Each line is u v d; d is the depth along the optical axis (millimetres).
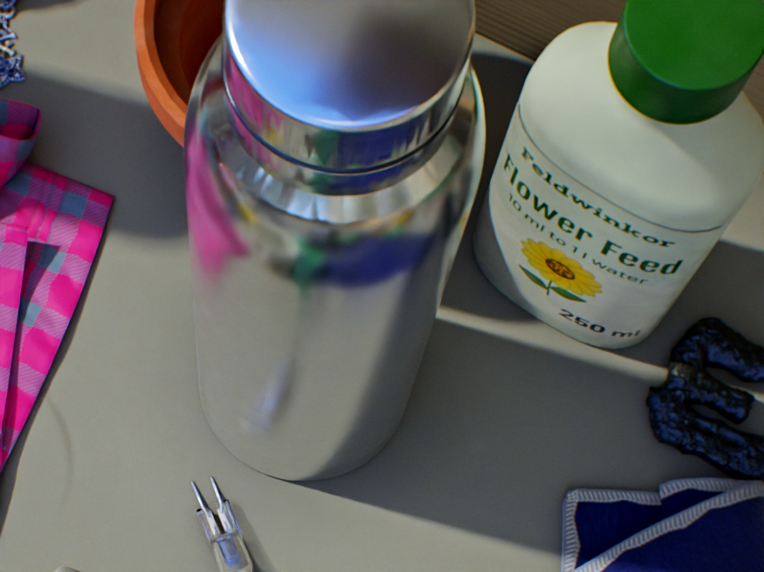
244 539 656
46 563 655
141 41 605
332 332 493
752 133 538
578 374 670
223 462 663
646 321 639
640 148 529
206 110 437
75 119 691
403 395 606
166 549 656
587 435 665
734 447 654
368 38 395
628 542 643
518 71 695
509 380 669
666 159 530
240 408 594
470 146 439
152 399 668
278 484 661
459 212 453
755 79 632
